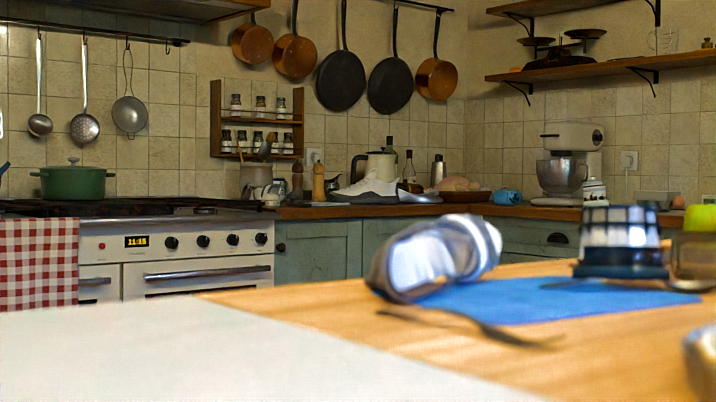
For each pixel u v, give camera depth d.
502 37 4.003
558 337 0.594
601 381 0.510
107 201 2.666
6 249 2.125
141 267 2.443
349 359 0.561
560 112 3.715
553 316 0.727
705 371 0.454
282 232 2.822
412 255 0.836
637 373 0.532
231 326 0.674
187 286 2.543
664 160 3.303
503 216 3.251
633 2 3.420
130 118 3.047
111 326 0.667
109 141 2.999
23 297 2.151
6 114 2.767
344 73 3.576
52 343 0.600
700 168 3.180
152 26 3.089
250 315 0.726
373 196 3.185
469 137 4.177
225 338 0.625
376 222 3.093
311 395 0.470
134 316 0.713
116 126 3.017
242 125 3.355
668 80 3.296
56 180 2.630
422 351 0.589
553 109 3.746
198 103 3.224
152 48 3.093
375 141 3.814
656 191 3.113
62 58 2.879
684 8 3.237
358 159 3.447
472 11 4.164
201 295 0.837
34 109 2.824
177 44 3.153
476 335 0.649
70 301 2.236
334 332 0.654
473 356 0.575
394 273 0.816
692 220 1.320
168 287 2.502
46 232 2.192
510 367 0.544
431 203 3.344
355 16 3.724
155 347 0.591
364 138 3.770
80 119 2.928
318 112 3.598
